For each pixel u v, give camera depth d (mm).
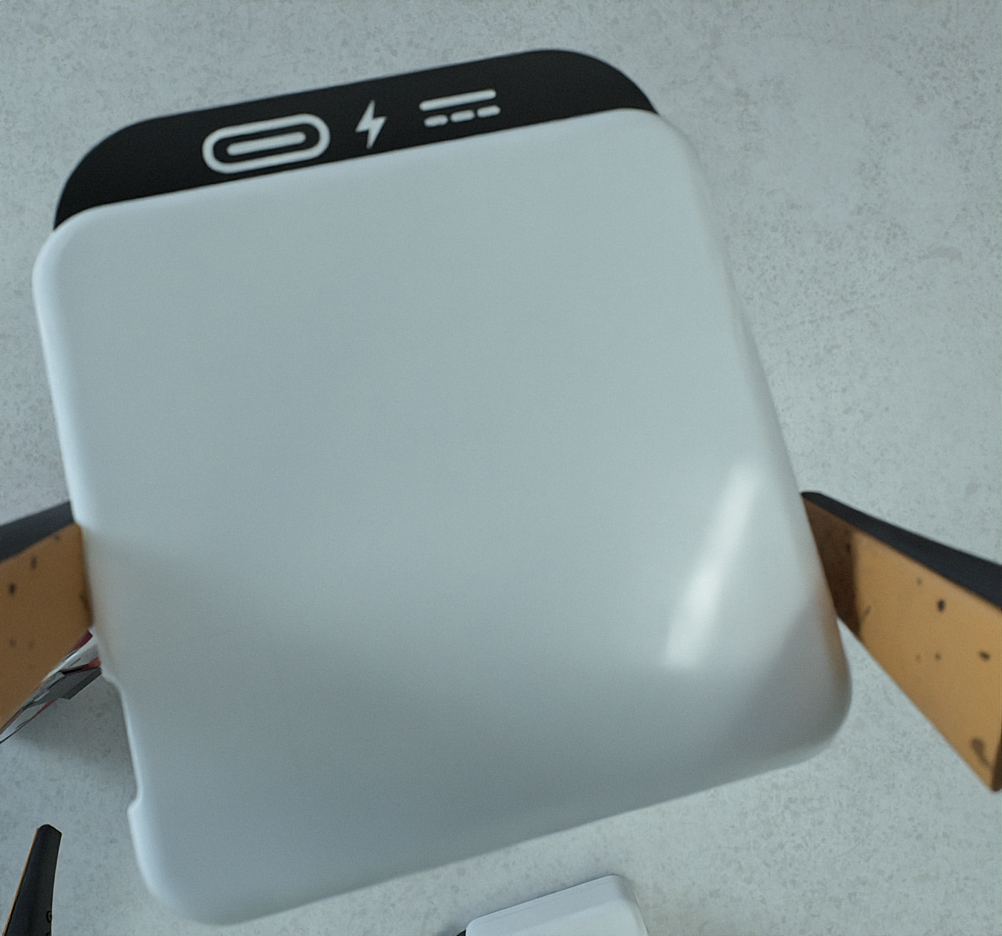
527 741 80
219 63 368
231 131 90
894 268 366
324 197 86
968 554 78
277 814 77
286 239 85
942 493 361
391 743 79
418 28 369
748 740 82
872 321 364
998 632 64
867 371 363
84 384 82
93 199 87
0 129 365
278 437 82
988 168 368
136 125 89
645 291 88
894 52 371
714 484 85
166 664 78
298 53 368
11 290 361
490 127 92
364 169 87
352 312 85
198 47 368
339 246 86
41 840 266
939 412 362
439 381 84
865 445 361
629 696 81
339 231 86
